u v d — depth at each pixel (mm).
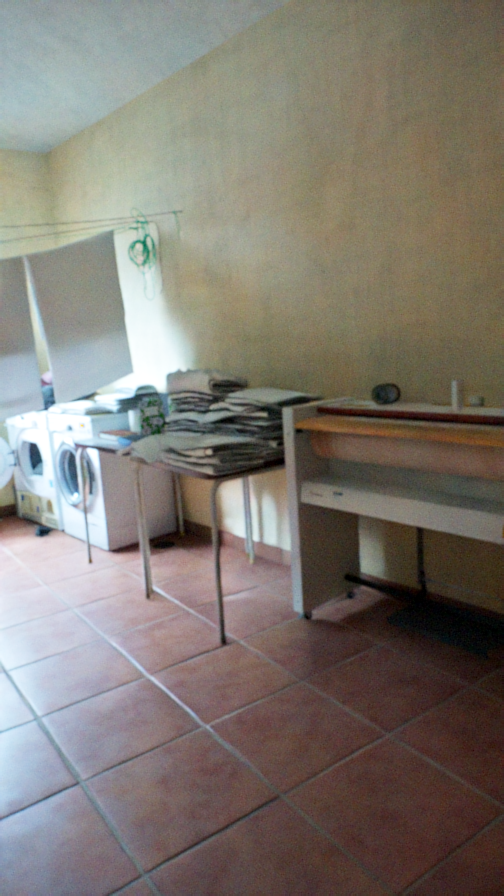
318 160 2917
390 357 2795
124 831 1678
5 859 1611
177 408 3429
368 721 2084
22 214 4832
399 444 2315
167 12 2924
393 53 2545
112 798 1804
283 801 1749
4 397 3610
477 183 2373
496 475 2071
